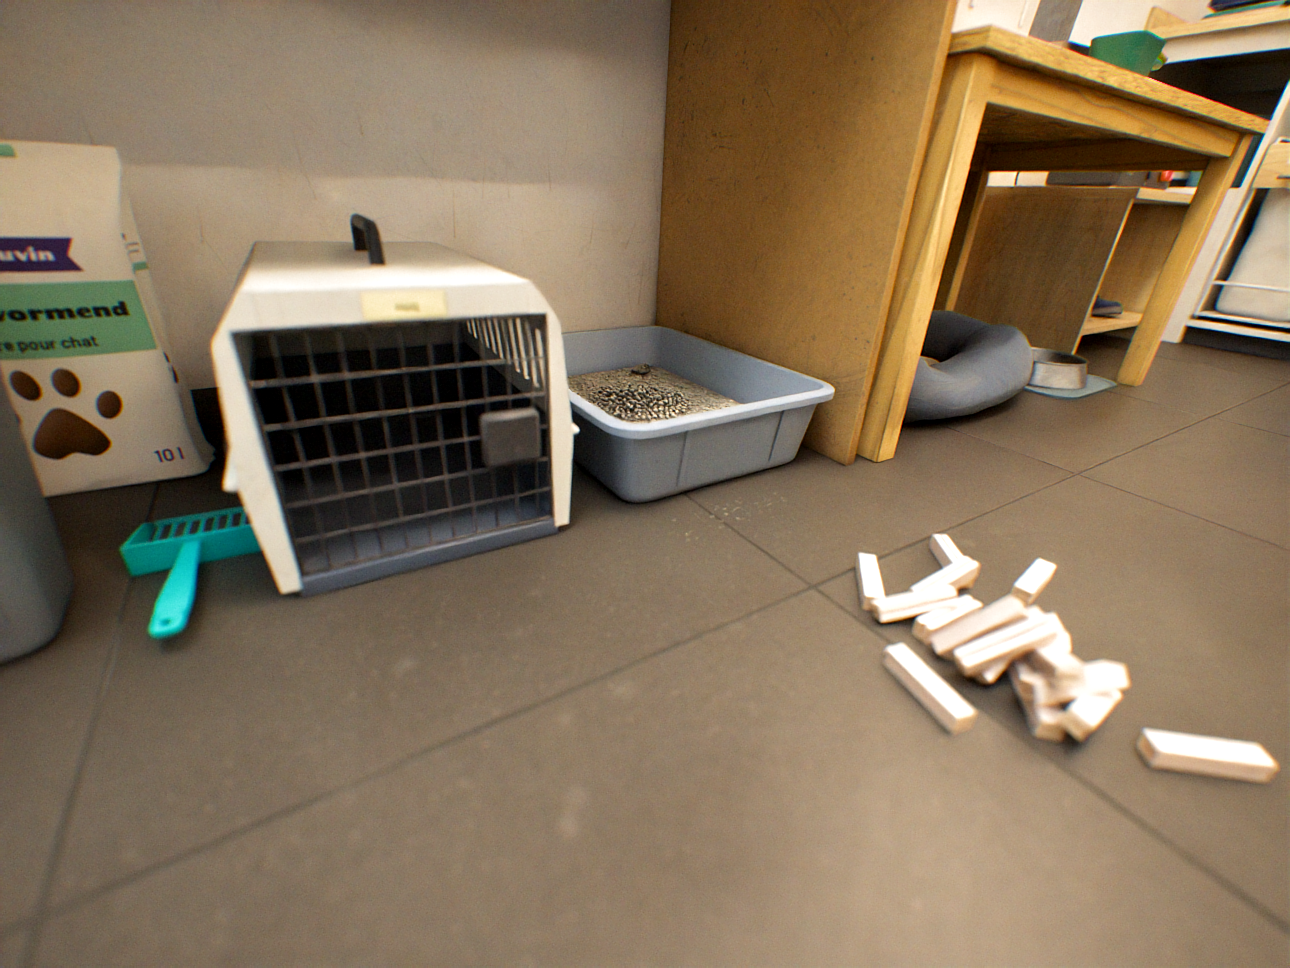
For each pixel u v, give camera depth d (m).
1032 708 0.458
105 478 0.722
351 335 0.893
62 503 0.692
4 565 0.438
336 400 0.917
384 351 0.928
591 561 0.633
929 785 0.405
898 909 0.333
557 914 0.323
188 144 0.762
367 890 0.329
